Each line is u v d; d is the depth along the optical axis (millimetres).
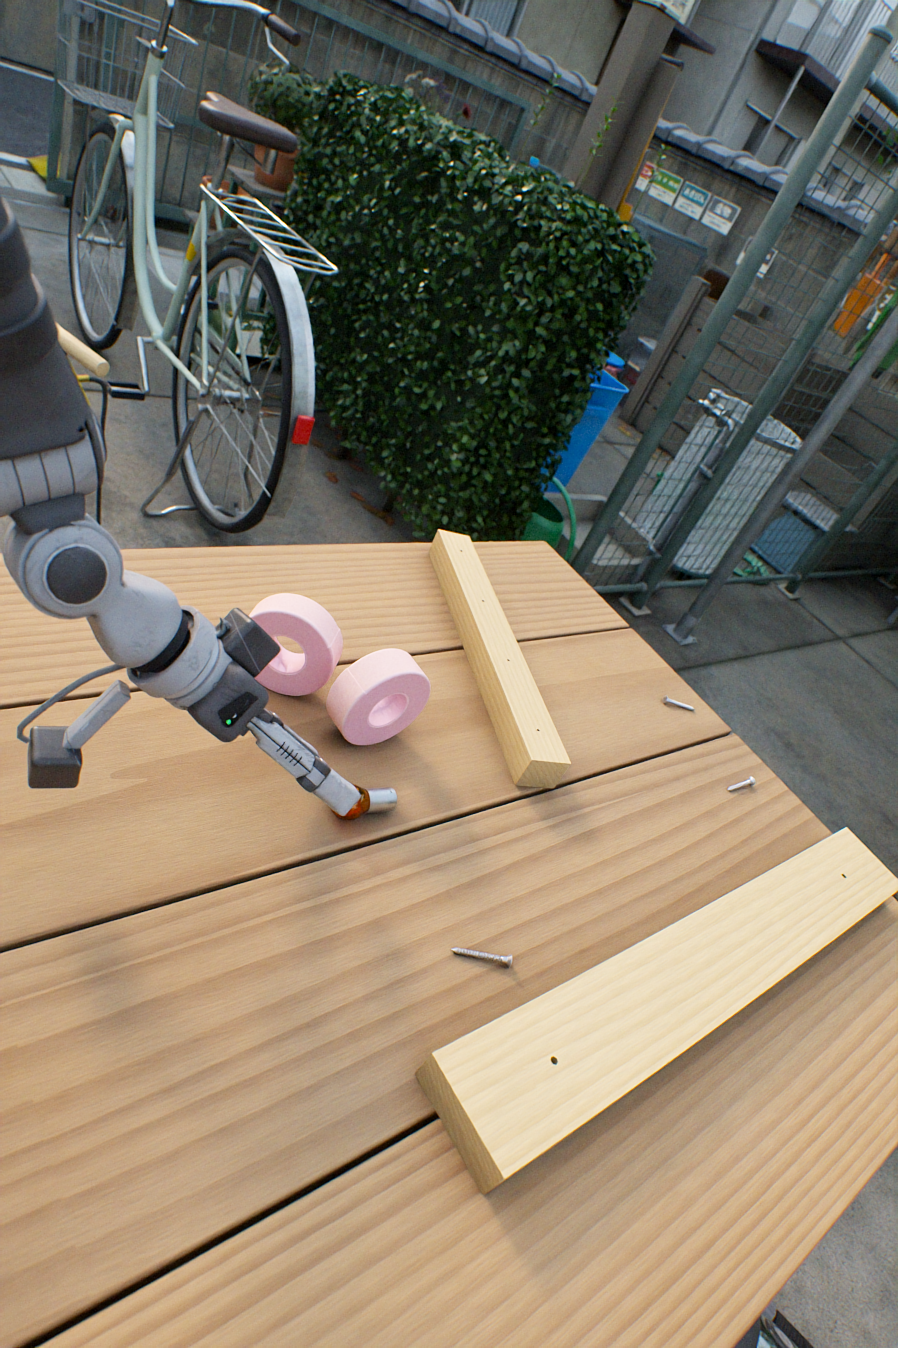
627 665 762
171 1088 340
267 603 522
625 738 669
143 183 2107
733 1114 434
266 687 551
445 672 644
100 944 375
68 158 3495
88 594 313
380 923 444
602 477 3493
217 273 1810
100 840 417
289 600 521
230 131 1563
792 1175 418
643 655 789
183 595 593
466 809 537
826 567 3336
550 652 727
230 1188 319
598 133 1714
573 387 1913
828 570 3607
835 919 556
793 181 1614
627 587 2493
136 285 2254
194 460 2287
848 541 3487
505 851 521
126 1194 304
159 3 3267
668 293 4593
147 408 2420
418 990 421
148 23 3297
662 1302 346
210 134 3738
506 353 1798
